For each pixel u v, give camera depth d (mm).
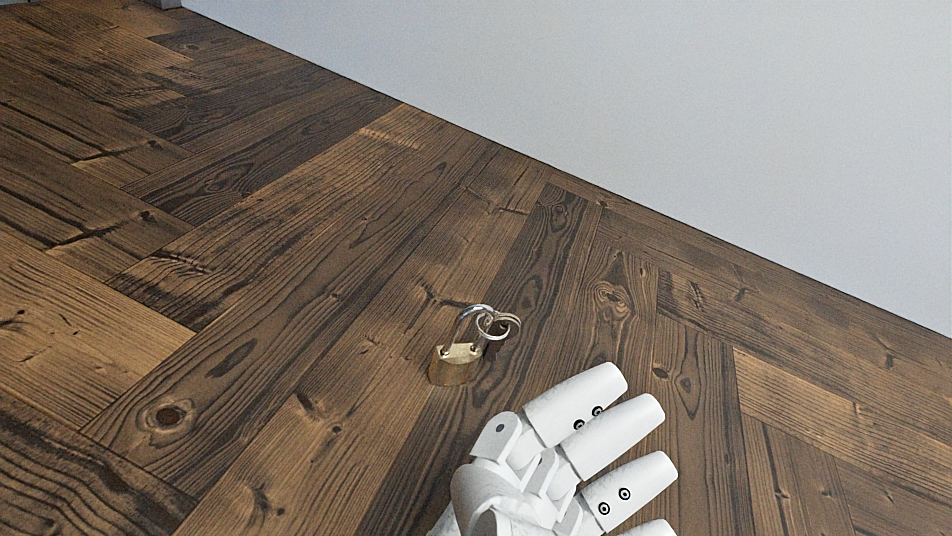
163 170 330
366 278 304
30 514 171
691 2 376
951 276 421
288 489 200
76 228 272
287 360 245
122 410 205
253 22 532
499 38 445
